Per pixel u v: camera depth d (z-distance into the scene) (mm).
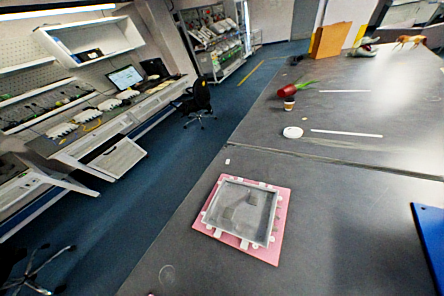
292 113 1046
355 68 1356
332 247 468
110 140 1798
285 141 857
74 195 1971
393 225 476
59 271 1294
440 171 564
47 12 1363
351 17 1610
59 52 1649
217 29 3444
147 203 1626
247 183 646
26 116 1709
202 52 3500
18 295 1222
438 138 666
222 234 554
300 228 524
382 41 2525
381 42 2543
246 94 3160
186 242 569
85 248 1398
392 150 671
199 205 673
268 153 816
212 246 541
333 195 582
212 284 463
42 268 1345
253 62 4870
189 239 575
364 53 1458
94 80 2155
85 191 1699
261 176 717
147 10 2400
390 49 1503
